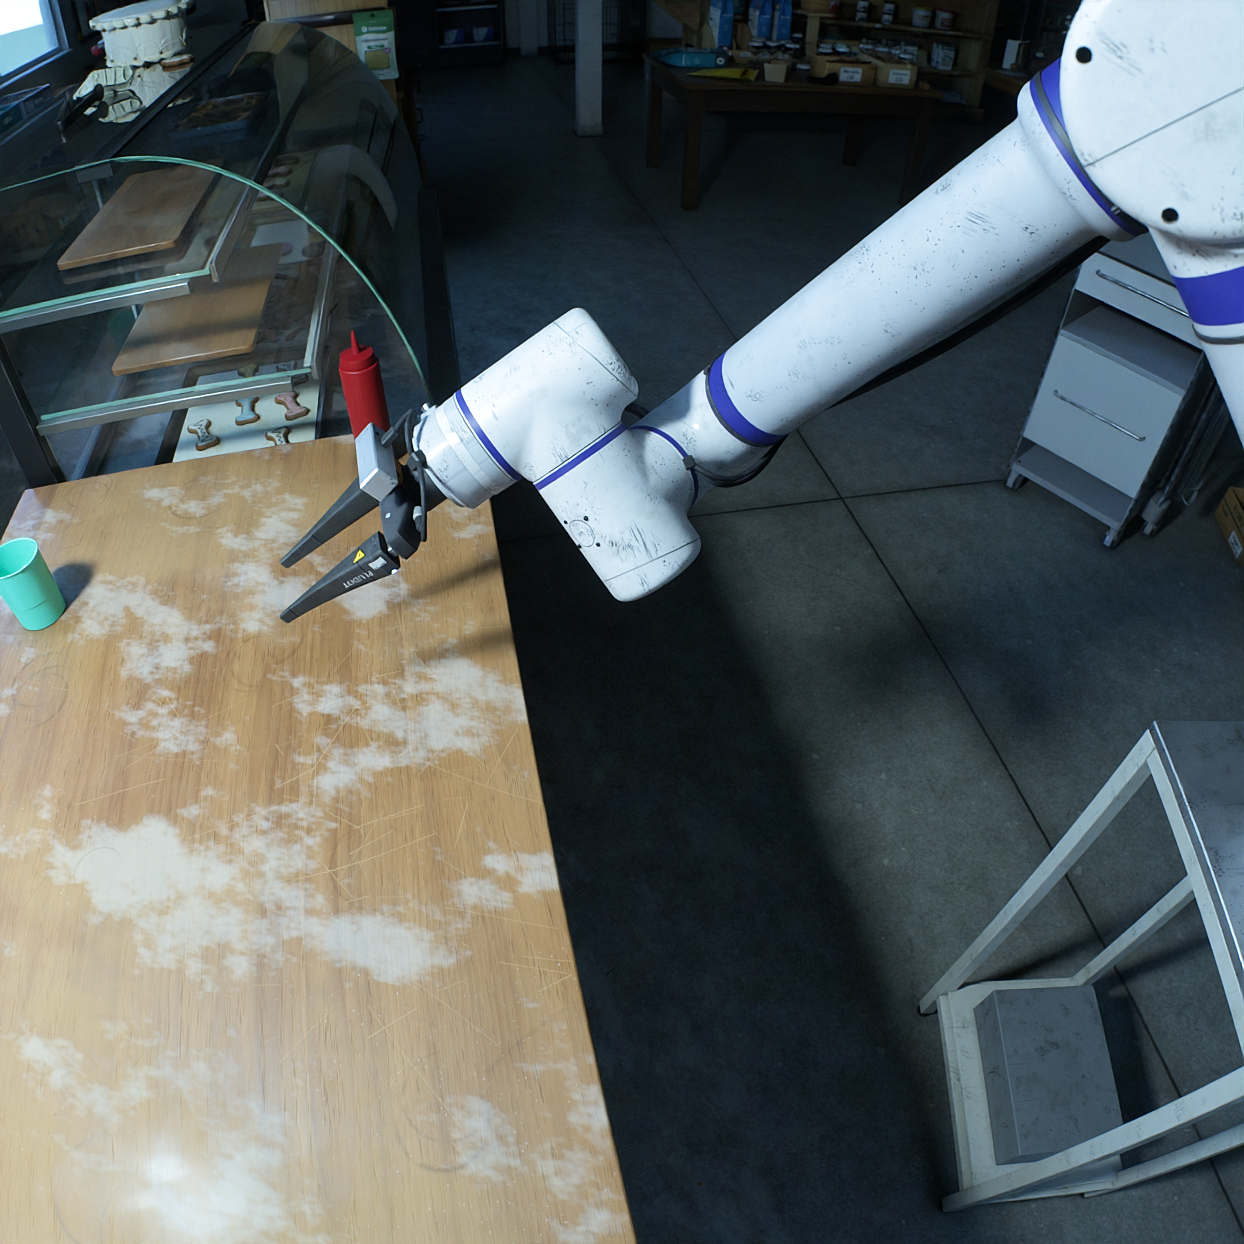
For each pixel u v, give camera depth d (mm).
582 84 5223
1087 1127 1115
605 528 732
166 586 996
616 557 741
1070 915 1631
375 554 710
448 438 711
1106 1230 1184
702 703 2025
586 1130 591
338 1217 533
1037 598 2308
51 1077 579
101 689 877
